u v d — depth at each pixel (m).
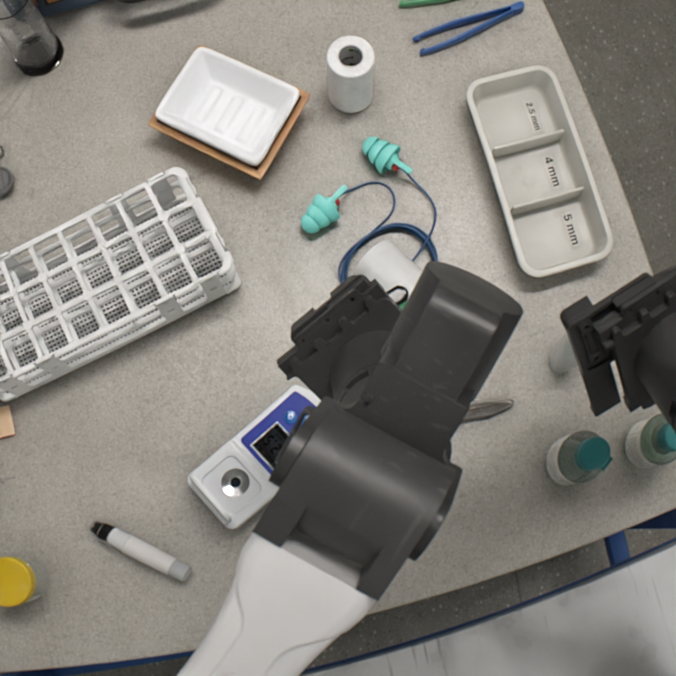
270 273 0.795
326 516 0.347
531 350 0.704
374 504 0.341
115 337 0.762
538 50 0.822
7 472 0.769
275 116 0.828
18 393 0.786
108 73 0.927
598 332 0.446
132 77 0.918
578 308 0.463
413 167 0.805
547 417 0.674
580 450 0.576
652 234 1.438
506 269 0.741
